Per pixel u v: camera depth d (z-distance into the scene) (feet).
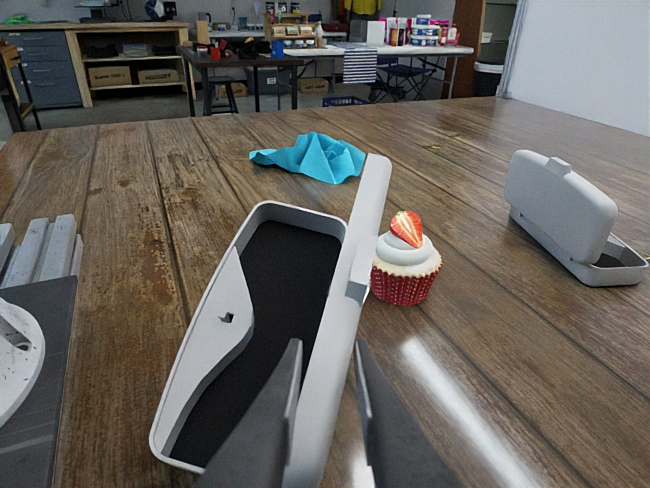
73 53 13.668
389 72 14.333
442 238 1.565
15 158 2.228
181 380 0.683
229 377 0.743
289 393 0.396
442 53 11.505
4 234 1.253
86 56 14.840
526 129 3.014
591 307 1.223
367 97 17.193
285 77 17.141
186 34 14.716
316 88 17.602
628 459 0.803
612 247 1.431
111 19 13.763
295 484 0.428
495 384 0.965
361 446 0.822
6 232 1.268
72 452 0.791
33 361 0.762
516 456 0.808
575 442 0.836
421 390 0.946
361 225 0.592
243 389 0.733
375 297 1.242
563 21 3.394
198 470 0.602
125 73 14.842
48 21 13.459
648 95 2.916
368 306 1.205
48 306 0.935
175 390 0.673
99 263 1.362
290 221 0.947
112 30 13.784
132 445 0.809
